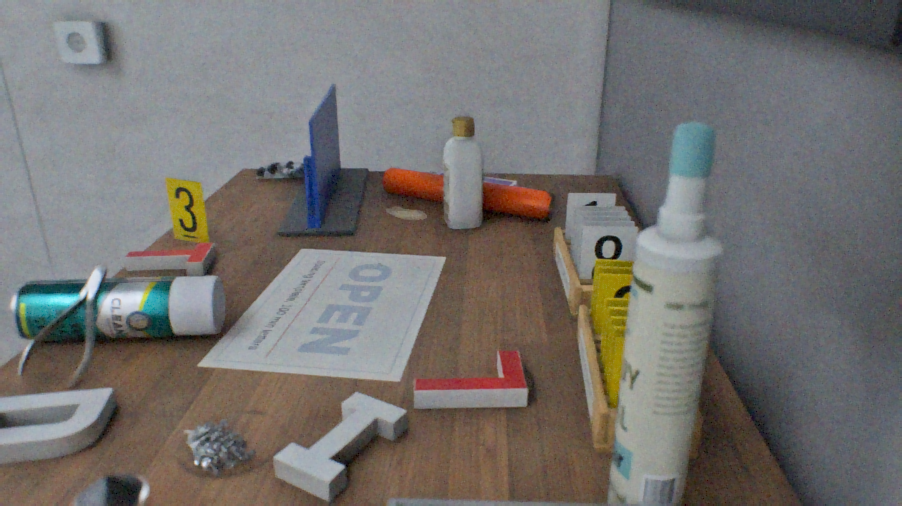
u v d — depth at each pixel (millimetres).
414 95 1500
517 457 553
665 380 422
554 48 1450
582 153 1533
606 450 557
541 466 544
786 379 562
